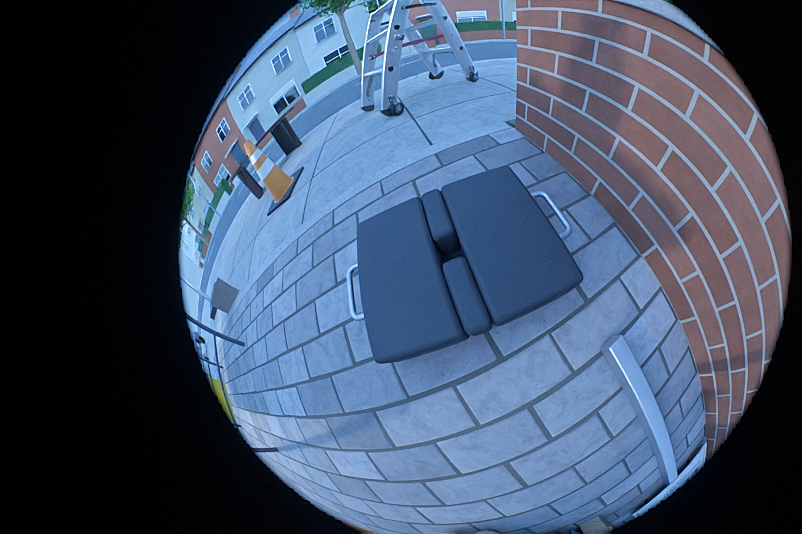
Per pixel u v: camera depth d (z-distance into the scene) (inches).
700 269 8.12
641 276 13.83
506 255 12.09
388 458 7.74
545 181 19.31
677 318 11.36
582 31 6.59
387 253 12.72
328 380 10.92
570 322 12.90
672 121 6.16
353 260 16.51
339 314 14.04
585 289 13.97
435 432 9.54
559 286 10.94
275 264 17.27
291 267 16.75
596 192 17.23
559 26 7.60
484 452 8.61
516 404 10.50
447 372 11.88
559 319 13.12
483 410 10.44
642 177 11.21
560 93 13.77
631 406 8.71
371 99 34.68
